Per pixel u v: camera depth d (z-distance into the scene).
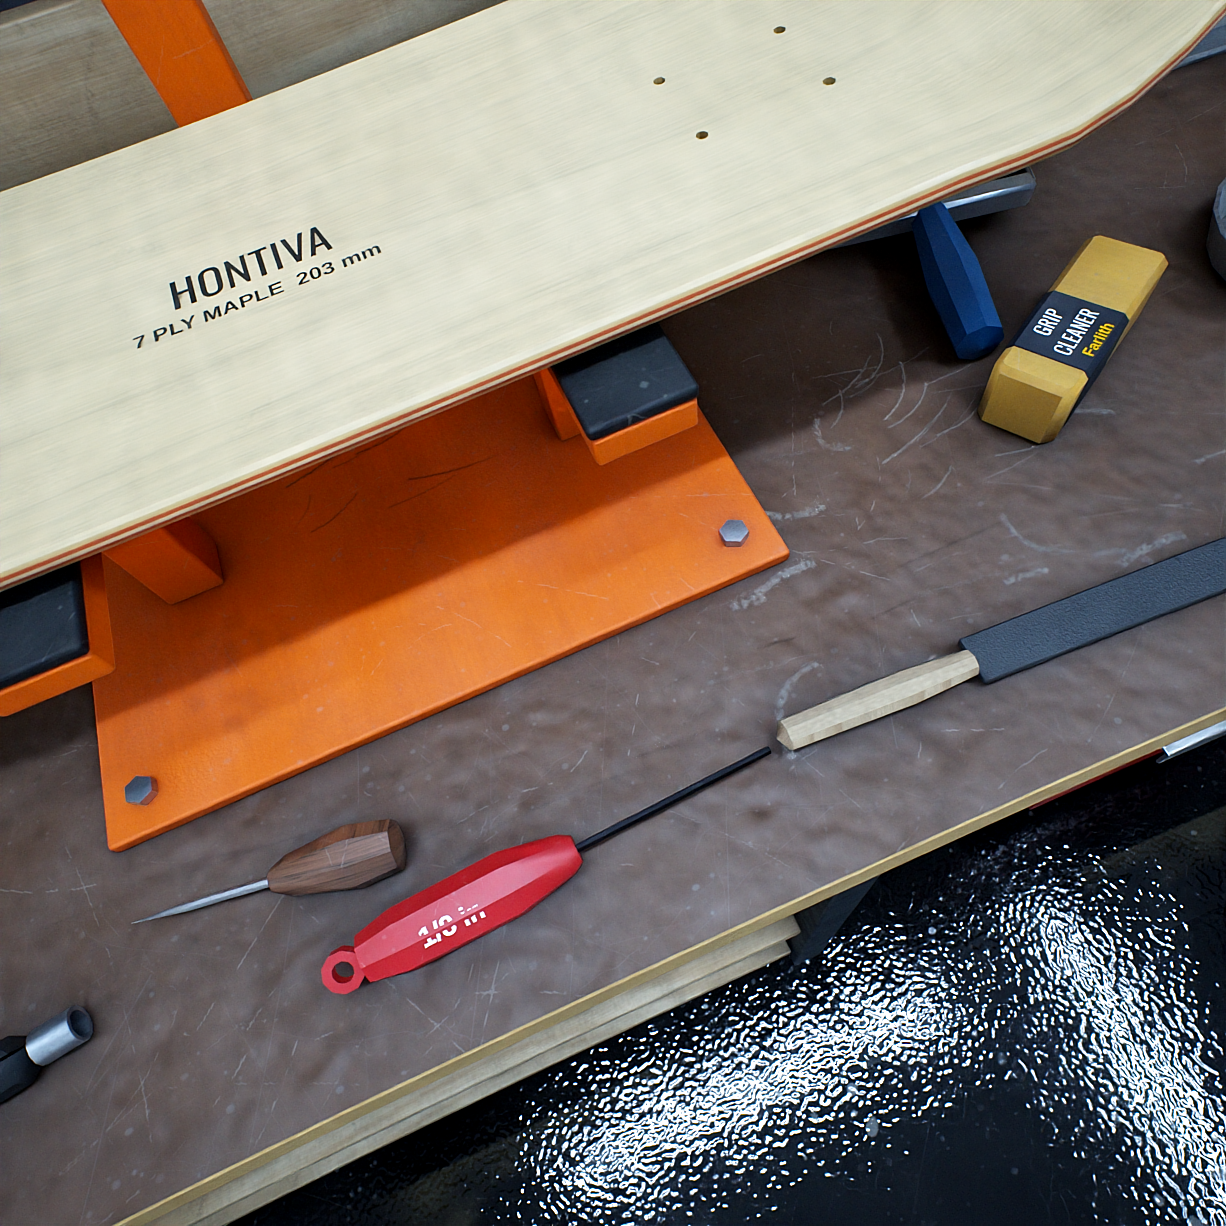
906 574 0.387
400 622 0.406
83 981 0.358
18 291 0.339
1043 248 0.464
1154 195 0.468
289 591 0.425
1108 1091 1.032
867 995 1.112
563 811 0.360
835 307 0.467
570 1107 1.105
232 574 0.435
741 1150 1.057
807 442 0.429
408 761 0.381
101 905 0.372
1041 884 1.142
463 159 0.338
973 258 0.432
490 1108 1.119
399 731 0.389
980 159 0.282
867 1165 1.032
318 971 0.345
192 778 0.385
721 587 0.395
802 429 0.433
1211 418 0.400
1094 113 0.286
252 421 0.283
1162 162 0.478
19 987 0.361
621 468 0.429
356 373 0.287
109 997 0.353
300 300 0.314
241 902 0.363
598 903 0.340
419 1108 0.860
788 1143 1.053
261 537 0.443
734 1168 1.050
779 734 0.348
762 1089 1.082
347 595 0.418
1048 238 0.466
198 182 0.352
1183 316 0.429
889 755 0.350
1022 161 0.287
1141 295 0.393
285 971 0.347
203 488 0.268
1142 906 1.114
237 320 0.314
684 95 0.335
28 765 0.410
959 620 0.373
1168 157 0.479
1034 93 0.298
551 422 0.445
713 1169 1.052
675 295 0.277
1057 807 1.184
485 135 0.343
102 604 0.295
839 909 0.740
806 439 0.430
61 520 0.272
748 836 0.344
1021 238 0.469
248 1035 0.338
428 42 0.366
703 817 0.350
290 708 0.394
